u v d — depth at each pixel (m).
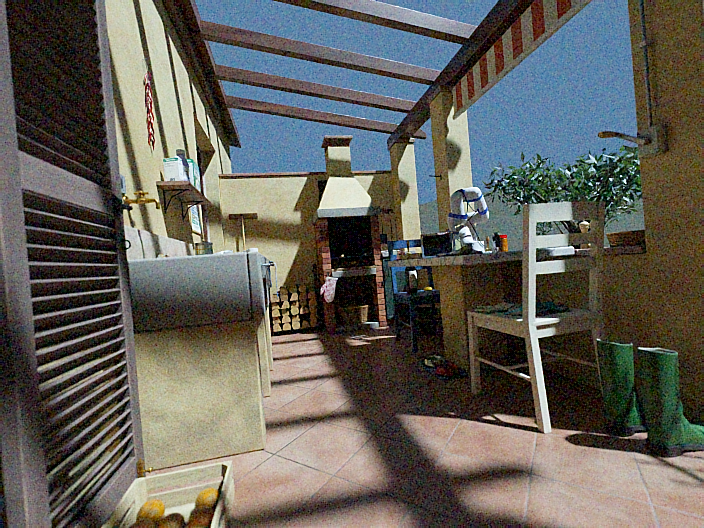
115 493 1.020
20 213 0.745
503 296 2.132
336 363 2.518
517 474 1.106
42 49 0.877
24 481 0.698
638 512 0.912
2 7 0.742
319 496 1.078
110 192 1.136
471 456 1.225
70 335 0.904
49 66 0.893
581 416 1.447
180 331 1.320
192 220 2.562
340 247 4.180
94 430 0.975
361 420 1.575
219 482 1.104
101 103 1.146
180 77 2.591
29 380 0.732
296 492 1.106
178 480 1.078
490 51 2.396
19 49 0.805
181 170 1.958
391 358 2.531
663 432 1.129
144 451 1.289
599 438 1.273
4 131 0.720
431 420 1.520
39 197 0.810
